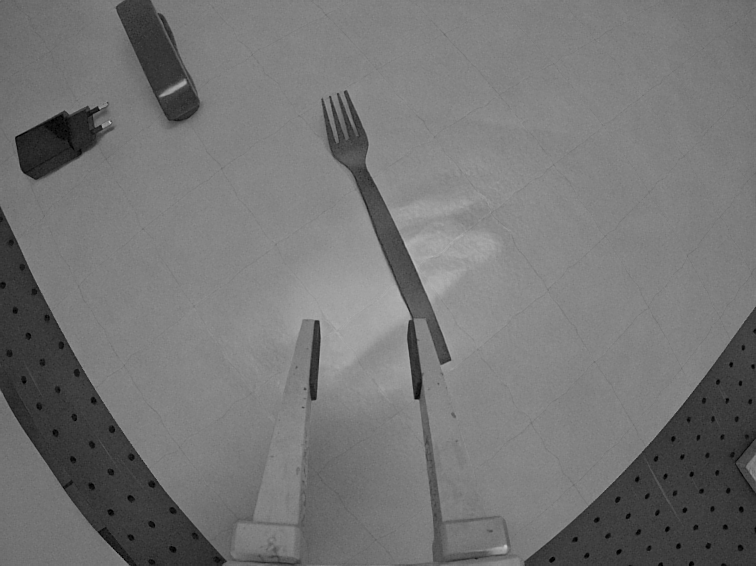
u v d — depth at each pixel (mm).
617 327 328
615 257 334
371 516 294
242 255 306
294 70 323
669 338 332
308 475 294
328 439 298
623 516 312
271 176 314
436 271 317
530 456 310
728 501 324
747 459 321
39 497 245
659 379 328
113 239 297
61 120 277
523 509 305
